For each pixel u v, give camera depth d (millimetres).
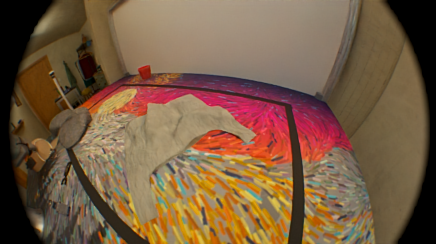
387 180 224
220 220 187
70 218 106
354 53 335
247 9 397
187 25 534
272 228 169
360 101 483
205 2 413
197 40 594
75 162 235
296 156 287
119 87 714
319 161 269
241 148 313
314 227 151
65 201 130
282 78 599
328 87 475
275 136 344
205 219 188
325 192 202
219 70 702
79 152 269
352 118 592
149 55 749
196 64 717
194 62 710
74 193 161
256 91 562
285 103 489
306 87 570
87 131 356
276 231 163
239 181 247
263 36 476
